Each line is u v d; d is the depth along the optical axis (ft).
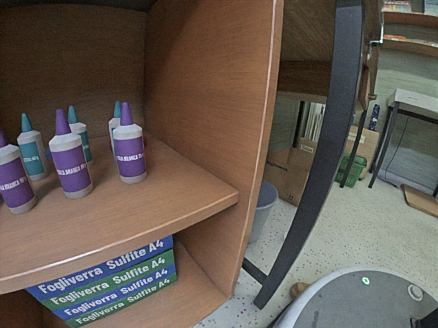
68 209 0.462
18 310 0.348
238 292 1.431
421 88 2.951
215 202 0.637
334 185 3.838
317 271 1.630
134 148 0.648
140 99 1.599
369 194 3.408
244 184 0.698
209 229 1.041
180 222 0.538
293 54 1.307
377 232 2.139
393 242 1.851
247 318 1.162
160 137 1.393
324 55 1.130
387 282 0.722
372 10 0.377
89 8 0.875
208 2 0.606
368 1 0.339
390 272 0.793
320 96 1.482
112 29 1.113
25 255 0.239
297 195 2.885
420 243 1.658
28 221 0.345
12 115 0.751
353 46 0.439
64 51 0.908
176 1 0.809
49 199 0.481
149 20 1.219
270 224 2.485
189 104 0.908
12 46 0.549
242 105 0.614
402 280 0.689
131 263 0.829
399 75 3.426
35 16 0.580
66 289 0.537
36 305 0.536
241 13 0.498
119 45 1.229
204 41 0.695
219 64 0.656
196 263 1.413
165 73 1.091
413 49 2.635
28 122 0.504
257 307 1.269
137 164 0.682
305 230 0.782
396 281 0.702
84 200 0.531
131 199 0.591
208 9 0.619
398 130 3.916
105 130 1.451
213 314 1.191
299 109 4.227
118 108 0.834
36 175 0.564
